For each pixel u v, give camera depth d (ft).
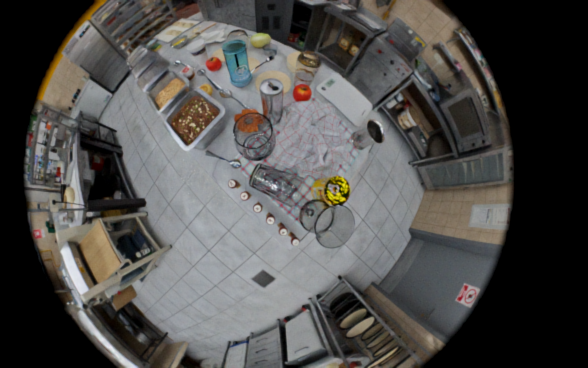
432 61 1.373
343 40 3.572
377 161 4.437
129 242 2.996
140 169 4.330
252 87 1.486
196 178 4.318
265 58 1.546
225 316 3.728
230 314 3.754
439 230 2.371
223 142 1.412
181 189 4.273
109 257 1.430
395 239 4.108
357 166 1.400
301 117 1.380
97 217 2.949
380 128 1.134
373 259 4.034
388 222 4.193
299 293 3.918
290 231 1.327
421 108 3.391
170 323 3.440
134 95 4.748
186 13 5.956
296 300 3.878
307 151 1.320
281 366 1.332
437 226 2.574
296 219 1.335
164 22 1.876
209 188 4.289
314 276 4.000
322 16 2.733
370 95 3.809
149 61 1.208
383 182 4.357
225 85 1.490
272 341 2.623
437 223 2.647
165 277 3.865
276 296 3.903
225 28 1.664
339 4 1.812
